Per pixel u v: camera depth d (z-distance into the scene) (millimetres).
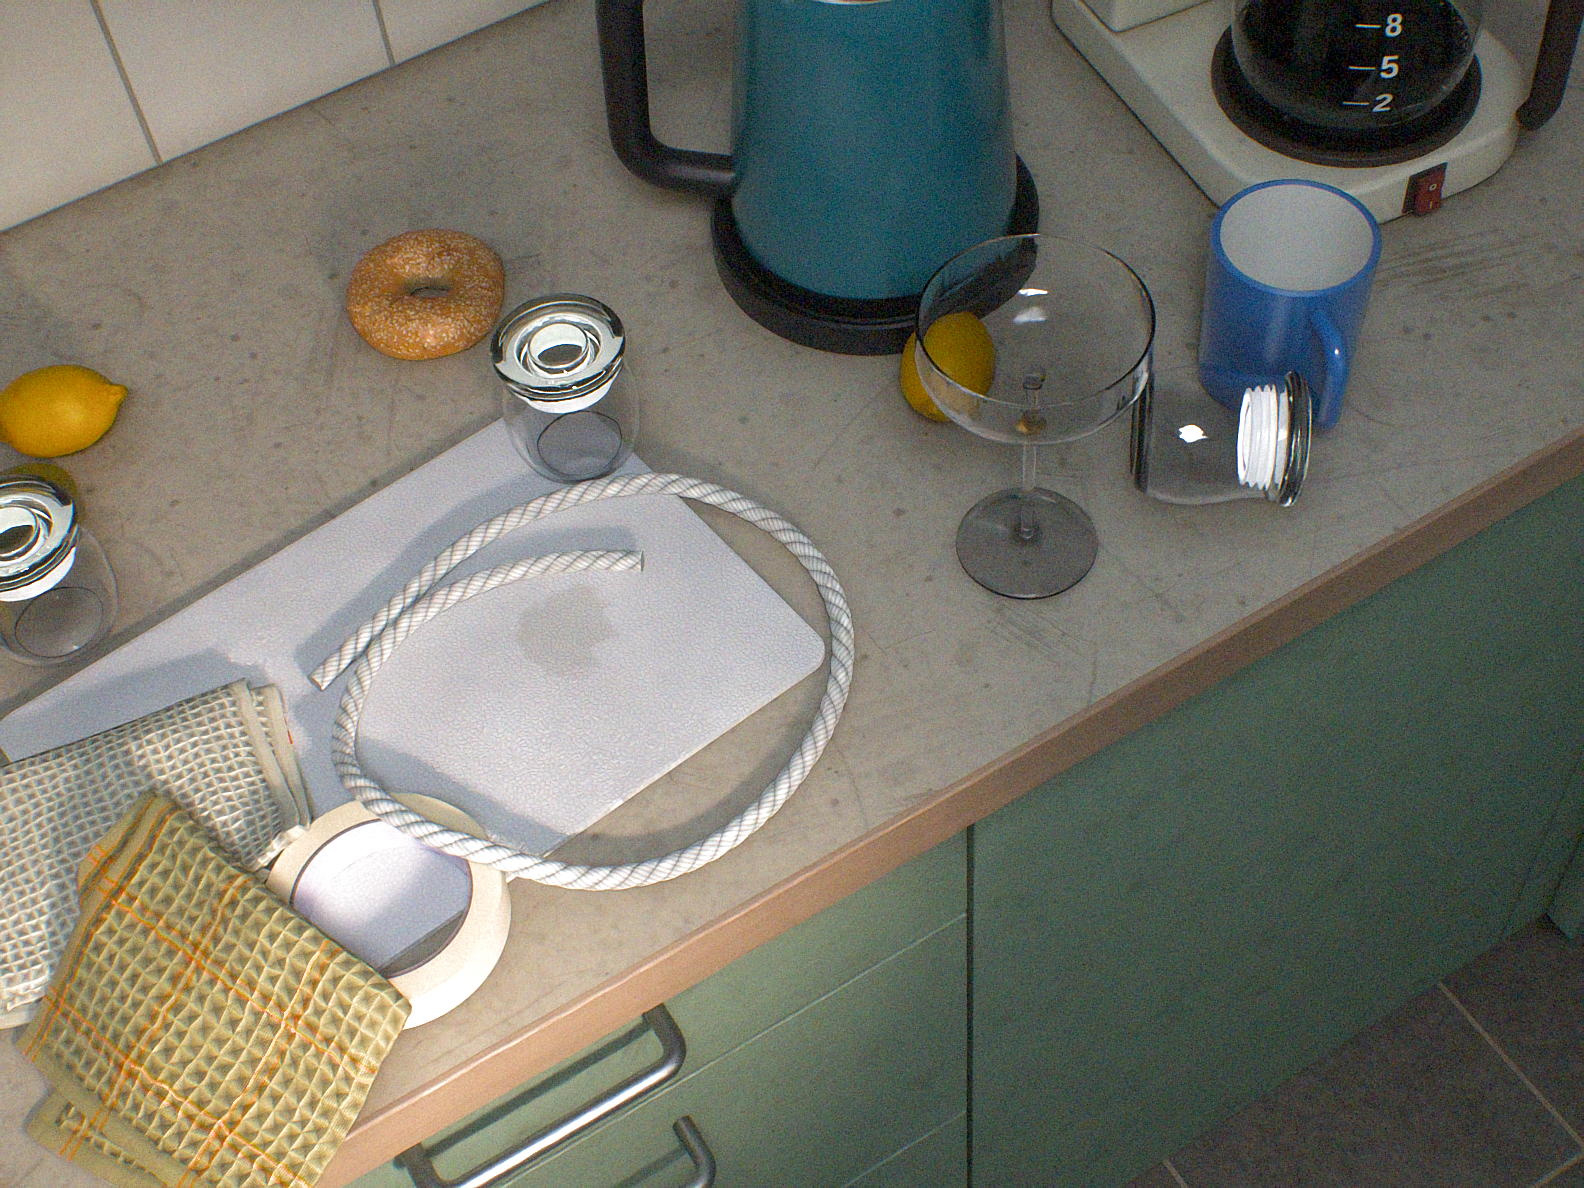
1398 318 1132
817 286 1120
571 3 1332
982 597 1039
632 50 1069
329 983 875
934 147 1056
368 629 1030
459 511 1084
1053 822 1128
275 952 883
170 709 998
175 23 1200
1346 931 1536
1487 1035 1849
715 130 1253
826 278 1113
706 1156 1118
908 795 974
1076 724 993
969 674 1012
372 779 991
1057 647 1018
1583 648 1391
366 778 951
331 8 1249
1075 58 1273
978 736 991
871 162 1053
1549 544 1234
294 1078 879
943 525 1067
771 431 1111
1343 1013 1679
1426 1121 1805
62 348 1178
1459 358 1113
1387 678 1242
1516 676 1358
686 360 1144
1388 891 1524
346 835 947
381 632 1033
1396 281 1148
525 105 1277
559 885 933
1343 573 1037
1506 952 1894
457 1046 913
